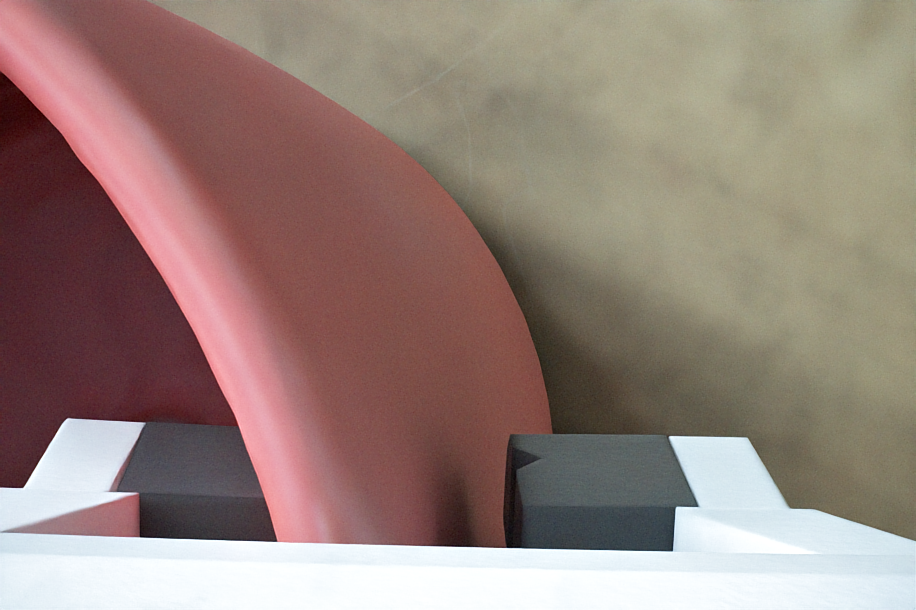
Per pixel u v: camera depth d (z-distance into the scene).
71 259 0.198
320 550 0.074
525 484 0.113
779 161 0.186
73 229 0.198
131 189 0.098
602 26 0.190
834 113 0.184
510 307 0.181
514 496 0.120
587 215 0.192
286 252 0.106
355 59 0.197
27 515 0.102
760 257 0.187
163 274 0.099
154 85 0.105
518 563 0.073
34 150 0.198
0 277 0.201
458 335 0.144
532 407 0.173
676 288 0.190
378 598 0.068
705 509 0.109
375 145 0.166
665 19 0.188
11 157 0.199
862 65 0.183
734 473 0.115
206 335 0.098
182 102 0.108
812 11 0.184
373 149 0.162
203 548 0.074
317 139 0.139
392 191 0.152
